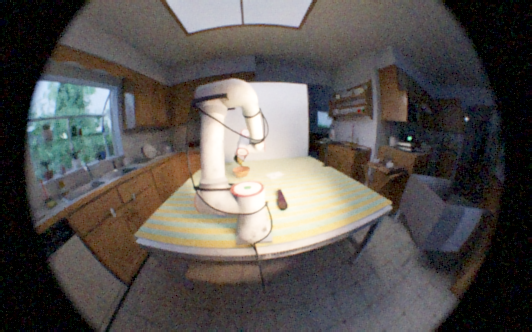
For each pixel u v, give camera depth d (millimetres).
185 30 638
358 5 345
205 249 363
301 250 392
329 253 857
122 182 597
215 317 368
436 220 264
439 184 447
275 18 689
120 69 520
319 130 5932
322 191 743
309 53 1405
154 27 464
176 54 1051
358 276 549
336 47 1117
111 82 566
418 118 875
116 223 445
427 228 322
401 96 811
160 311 272
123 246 431
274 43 1211
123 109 836
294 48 1312
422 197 482
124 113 854
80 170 334
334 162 1855
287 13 614
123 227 498
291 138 1612
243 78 1612
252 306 480
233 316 396
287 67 1881
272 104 1456
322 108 5610
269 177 1018
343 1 367
